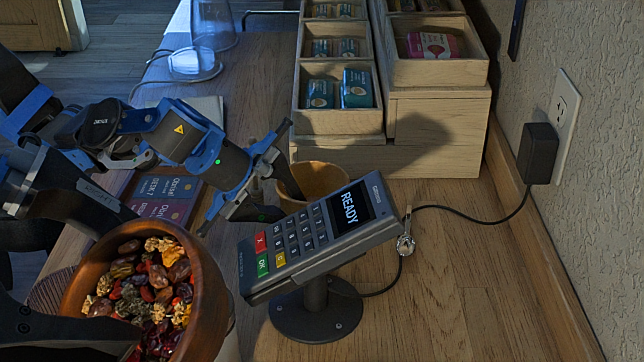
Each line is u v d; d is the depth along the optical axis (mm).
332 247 640
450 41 938
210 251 827
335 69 1039
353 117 909
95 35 3758
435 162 939
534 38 811
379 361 680
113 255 379
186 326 330
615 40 586
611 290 597
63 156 390
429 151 928
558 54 728
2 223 1745
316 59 1048
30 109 815
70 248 835
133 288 361
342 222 656
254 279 662
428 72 869
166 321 335
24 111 811
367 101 931
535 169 727
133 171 944
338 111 903
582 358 621
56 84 3239
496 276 783
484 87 879
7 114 800
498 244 832
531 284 772
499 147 913
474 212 887
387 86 898
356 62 1033
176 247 354
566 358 662
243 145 1038
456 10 1046
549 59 757
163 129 685
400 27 999
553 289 697
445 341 701
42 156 362
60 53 3513
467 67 864
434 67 864
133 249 368
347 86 953
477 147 924
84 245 839
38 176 367
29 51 3575
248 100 1165
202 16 1565
